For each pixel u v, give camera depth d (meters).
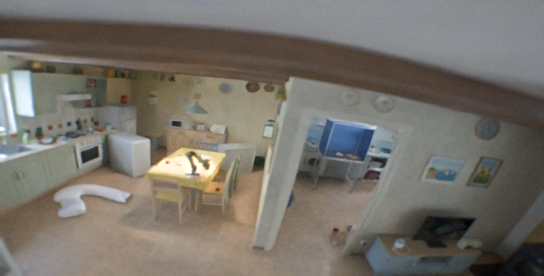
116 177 3.630
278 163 2.095
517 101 0.786
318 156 5.101
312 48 0.730
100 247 2.003
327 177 5.366
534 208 2.335
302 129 1.970
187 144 5.183
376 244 2.354
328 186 4.819
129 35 0.699
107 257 1.897
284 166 2.106
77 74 3.194
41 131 2.733
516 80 0.629
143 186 3.529
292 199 3.578
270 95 5.207
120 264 1.854
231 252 2.384
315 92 1.867
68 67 3.088
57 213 2.338
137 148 3.597
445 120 1.948
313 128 5.494
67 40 0.694
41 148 2.475
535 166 2.152
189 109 2.976
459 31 0.386
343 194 4.488
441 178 2.169
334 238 2.857
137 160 3.669
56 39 0.691
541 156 2.103
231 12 0.526
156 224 2.625
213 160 3.600
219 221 2.981
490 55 0.472
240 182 4.406
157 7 0.515
